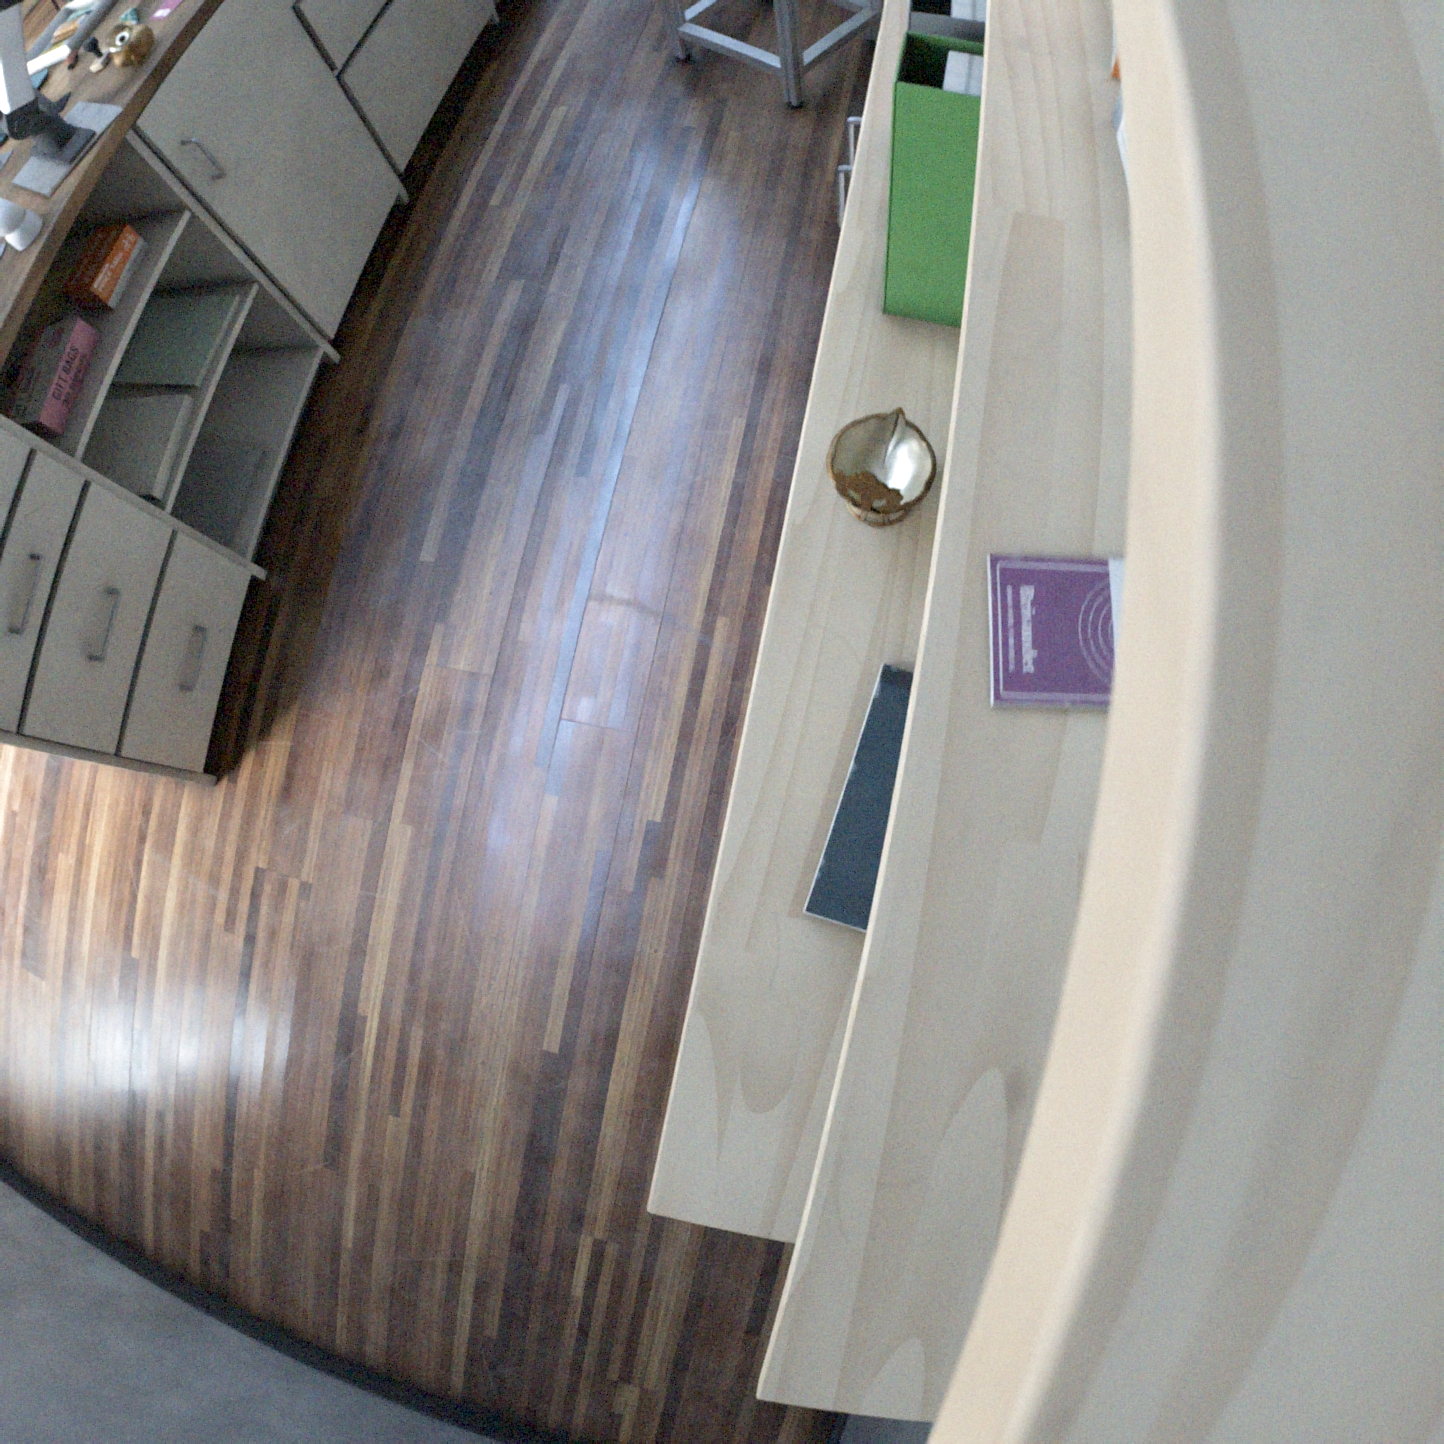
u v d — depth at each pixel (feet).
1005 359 1.440
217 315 5.045
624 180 6.336
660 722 5.649
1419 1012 0.165
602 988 5.443
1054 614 1.355
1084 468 1.398
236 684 6.016
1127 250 1.452
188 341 5.043
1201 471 0.194
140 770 5.069
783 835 2.537
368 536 6.064
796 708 2.585
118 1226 5.502
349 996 5.593
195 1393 4.064
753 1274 5.071
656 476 5.897
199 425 5.023
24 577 3.748
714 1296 5.069
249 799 5.873
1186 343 0.206
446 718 5.798
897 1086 1.289
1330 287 0.194
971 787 1.344
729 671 5.653
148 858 5.904
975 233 1.485
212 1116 5.563
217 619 5.566
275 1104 5.532
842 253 2.796
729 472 5.849
